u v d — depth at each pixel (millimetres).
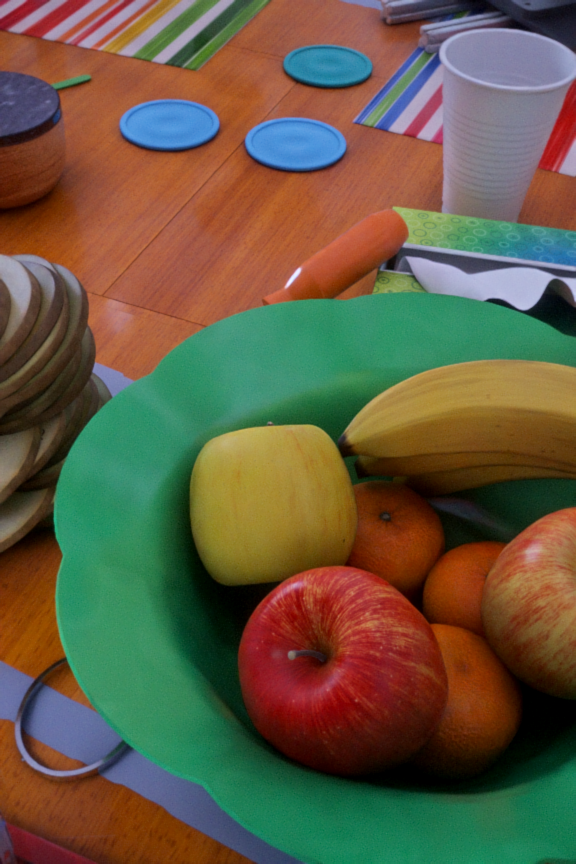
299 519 418
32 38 971
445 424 434
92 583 393
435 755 397
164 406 468
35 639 489
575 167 829
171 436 464
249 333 503
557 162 834
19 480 471
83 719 459
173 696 368
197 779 329
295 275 610
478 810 344
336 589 362
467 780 416
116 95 893
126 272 705
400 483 506
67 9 1020
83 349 504
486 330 514
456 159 718
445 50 693
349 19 1028
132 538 423
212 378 487
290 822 326
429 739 372
